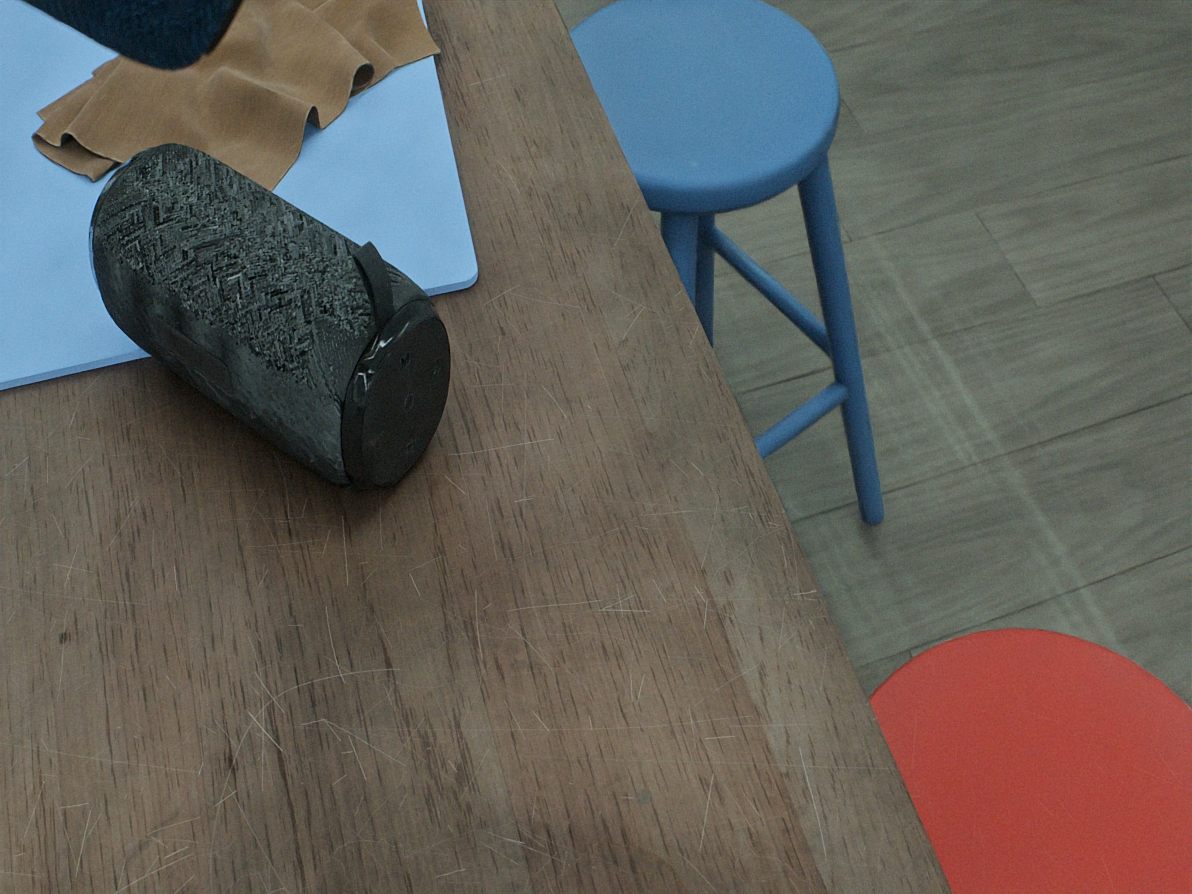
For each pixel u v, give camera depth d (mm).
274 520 715
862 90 2280
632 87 1470
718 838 603
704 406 755
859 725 635
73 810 615
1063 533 1725
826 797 613
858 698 643
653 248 831
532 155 887
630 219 847
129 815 614
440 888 592
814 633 666
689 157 1394
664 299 805
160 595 687
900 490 1773
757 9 1549
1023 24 2394
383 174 872
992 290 1990
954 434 1827
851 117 2237
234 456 741
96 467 739
